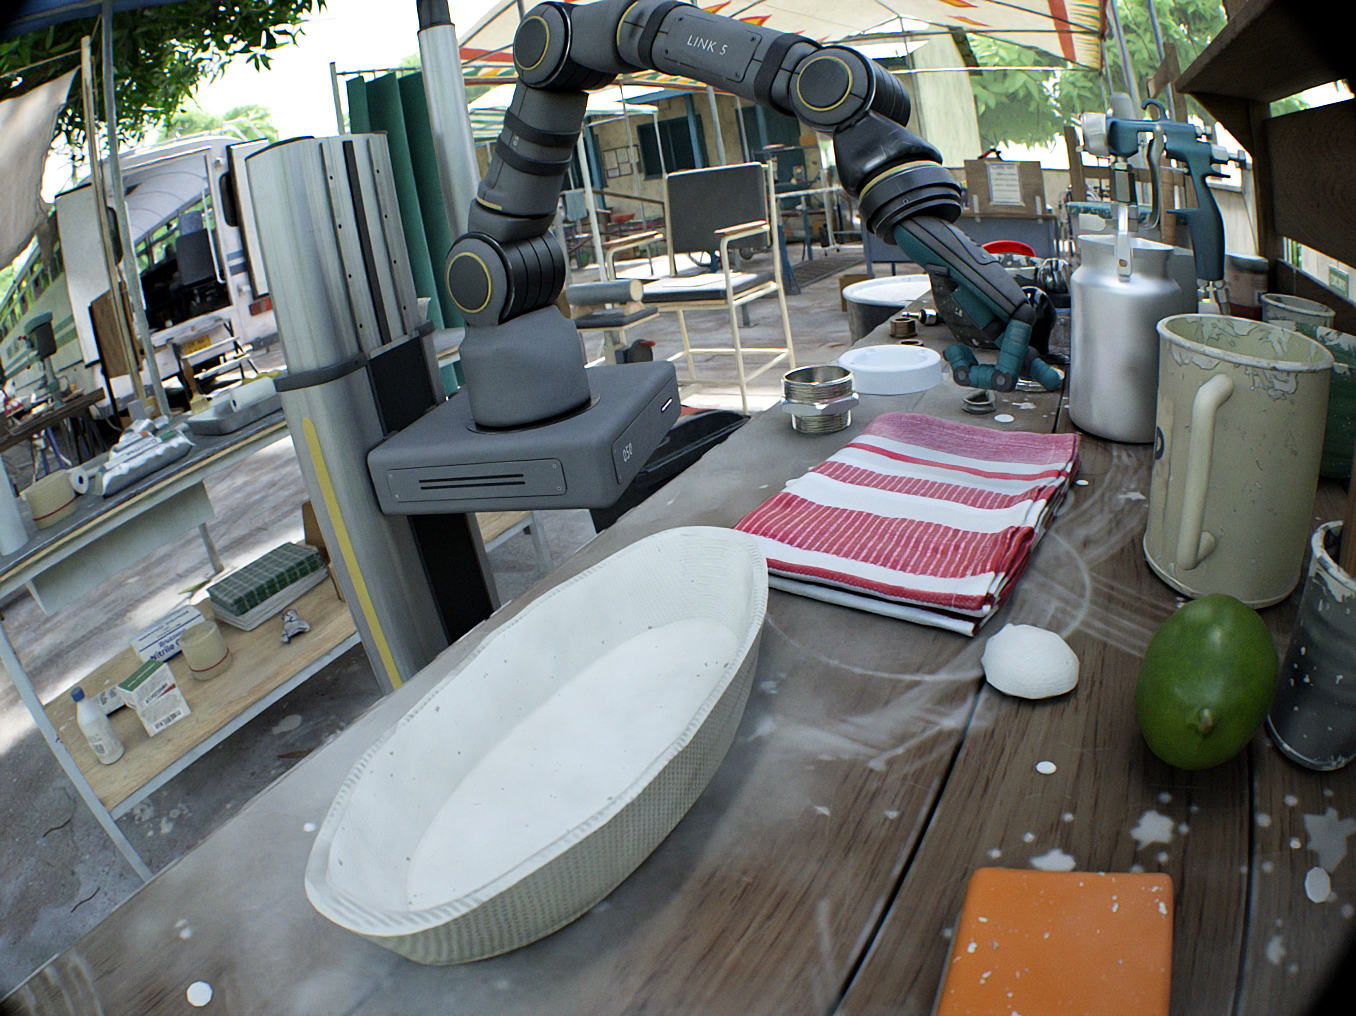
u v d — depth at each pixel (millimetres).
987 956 162
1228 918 158
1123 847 202
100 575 1201
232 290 6690
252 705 1430
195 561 2917
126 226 2129
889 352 735
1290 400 241
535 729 311
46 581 1090
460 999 197
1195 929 160
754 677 336
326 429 780
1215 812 199
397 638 893
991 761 259
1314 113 474
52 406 4529
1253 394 251
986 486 446
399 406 869
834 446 575
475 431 794
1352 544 163
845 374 608
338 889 187
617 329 2709
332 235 739
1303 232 631
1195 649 203
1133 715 258
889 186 390
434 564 938
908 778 261
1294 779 194
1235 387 257
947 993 156
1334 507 351
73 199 4817
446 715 280
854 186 416
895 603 354
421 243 2931
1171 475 311
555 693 328
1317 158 510
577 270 11416
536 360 755
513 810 269
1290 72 443
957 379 415
